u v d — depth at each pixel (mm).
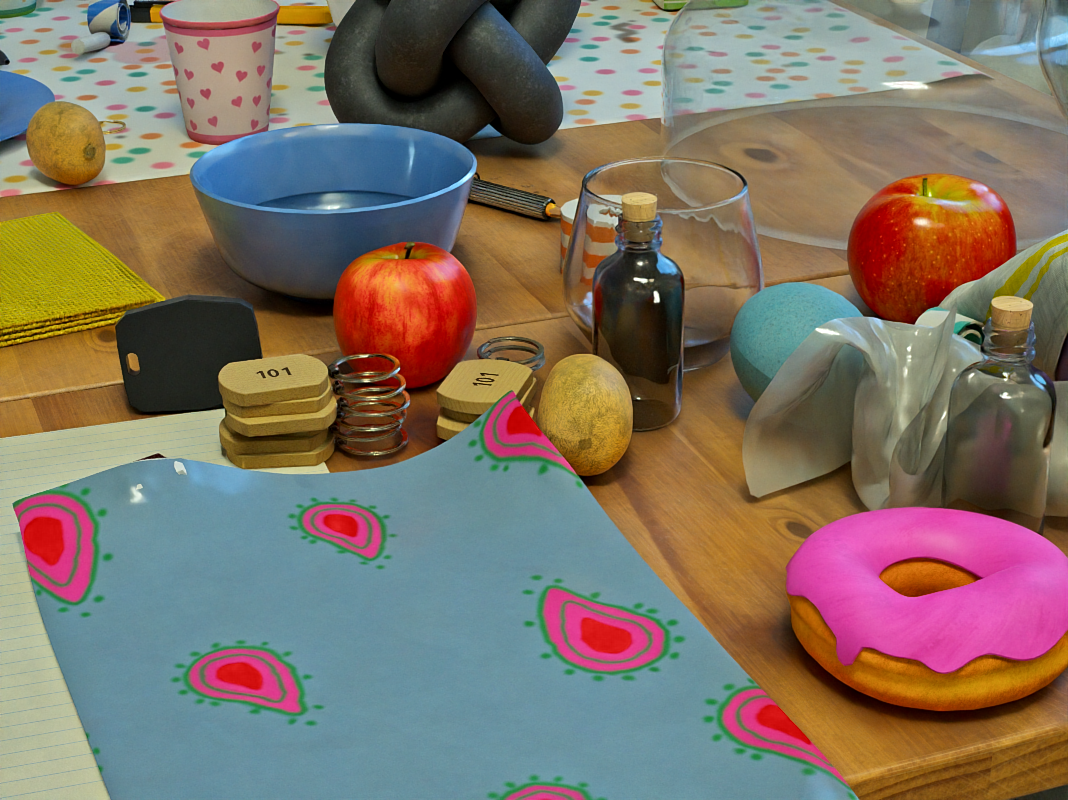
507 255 1093
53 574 770
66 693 703
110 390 937
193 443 884
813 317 867
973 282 954
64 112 1182
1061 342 837
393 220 981
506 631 739
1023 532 728
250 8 1293
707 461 866
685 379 944
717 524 815
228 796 646
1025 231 1093
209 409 917
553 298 1036
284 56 1466
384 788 650
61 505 794
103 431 896
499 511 818
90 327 1003
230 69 1248
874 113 1328
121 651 726
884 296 981
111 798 645
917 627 675
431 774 657
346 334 917
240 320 904
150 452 876
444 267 920
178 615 749
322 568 780
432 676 710
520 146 1268
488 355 934
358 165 1100
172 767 661
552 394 834
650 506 830
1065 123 1306
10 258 1062
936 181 998
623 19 1556
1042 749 683
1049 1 975
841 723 686
